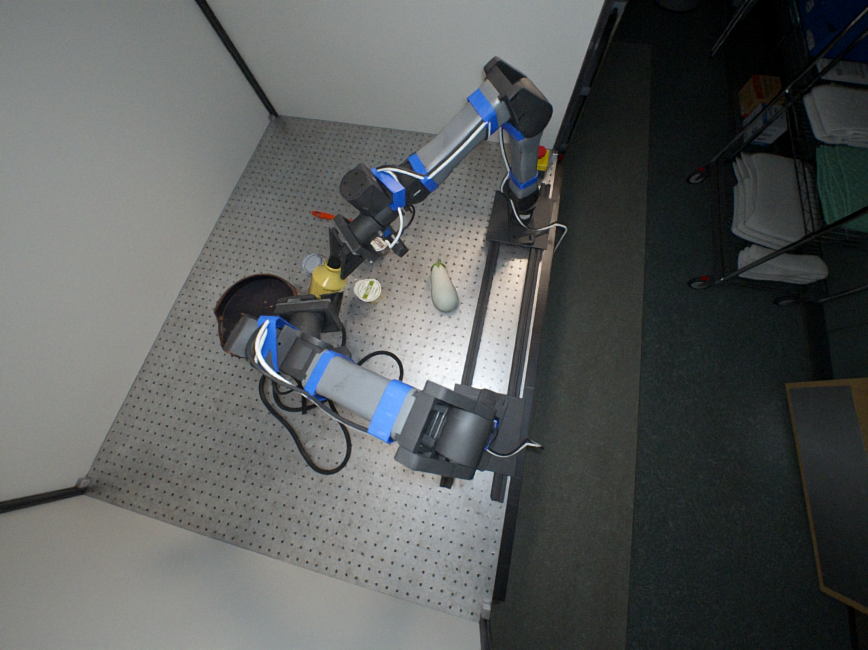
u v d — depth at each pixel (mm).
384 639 525
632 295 1716
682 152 2008
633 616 1272
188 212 873
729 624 1246
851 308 1416
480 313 802
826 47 1192
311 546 677
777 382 1533
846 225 1085
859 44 1370
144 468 746
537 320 817
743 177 1617
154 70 720
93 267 683
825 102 1234
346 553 670
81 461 731
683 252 1782
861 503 1162
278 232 944
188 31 774
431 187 541
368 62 851
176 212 840
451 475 304
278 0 749
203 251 937
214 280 903
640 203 1901
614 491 1421
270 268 905
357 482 714
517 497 690
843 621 1227
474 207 936
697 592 1286
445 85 866
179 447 758
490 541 664
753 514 1363
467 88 860
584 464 1463
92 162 645
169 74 753
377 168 522
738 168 1648
